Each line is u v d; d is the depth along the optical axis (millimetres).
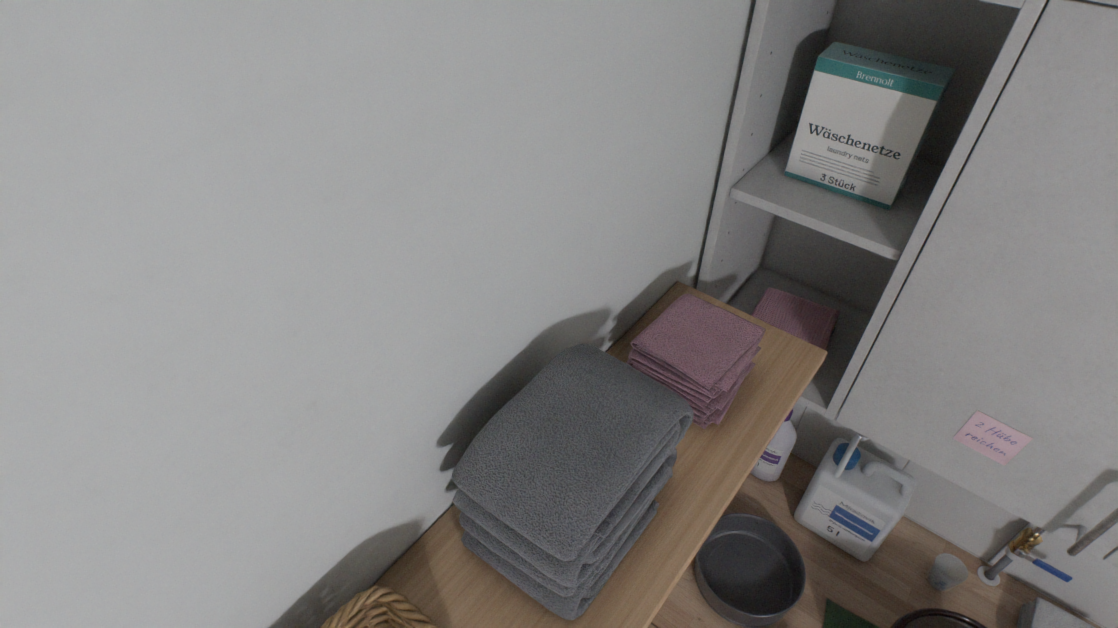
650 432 658
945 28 969
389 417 614
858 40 1054
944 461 1042
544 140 614
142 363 386
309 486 564
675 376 860
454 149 521
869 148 943
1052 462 922
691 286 1191
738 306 1338
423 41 447
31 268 317
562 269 759
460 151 527
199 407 434
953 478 1049
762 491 1666
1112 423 839
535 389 703
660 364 877
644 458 643
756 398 917
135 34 308
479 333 675
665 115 795
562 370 717
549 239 704
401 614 617
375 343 549
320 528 604
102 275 345
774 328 1019
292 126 396
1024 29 673
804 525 1580
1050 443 909
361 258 492
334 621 594
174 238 368
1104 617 1404
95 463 391
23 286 318
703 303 938
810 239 1316
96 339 358
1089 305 779
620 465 633
